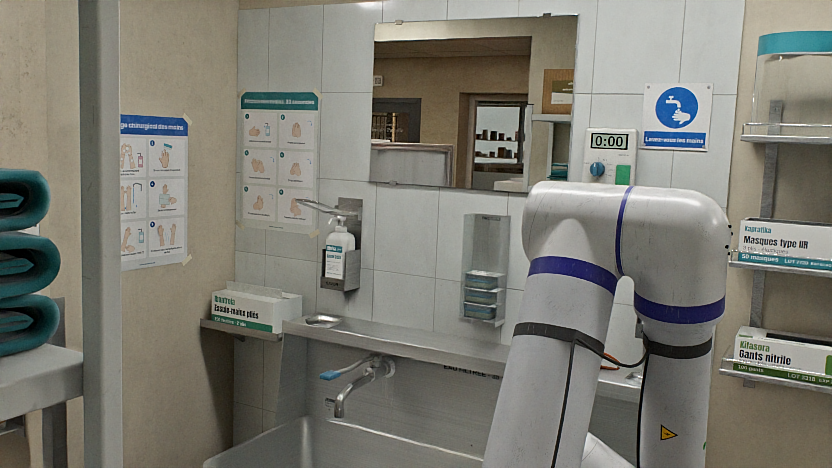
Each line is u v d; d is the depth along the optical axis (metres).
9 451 2.003
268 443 2.105
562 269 1.073
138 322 2.110
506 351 1.923
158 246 2.145
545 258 1.097
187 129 2.199
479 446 1.989
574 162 1.857
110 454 0.591
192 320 2.290
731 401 1.732
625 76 1.779
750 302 1.694
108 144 0.563
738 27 1.652
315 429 2.234
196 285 2.291
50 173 1.832
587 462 1.374
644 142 1.767
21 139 1.865
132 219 2.056
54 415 1.903
